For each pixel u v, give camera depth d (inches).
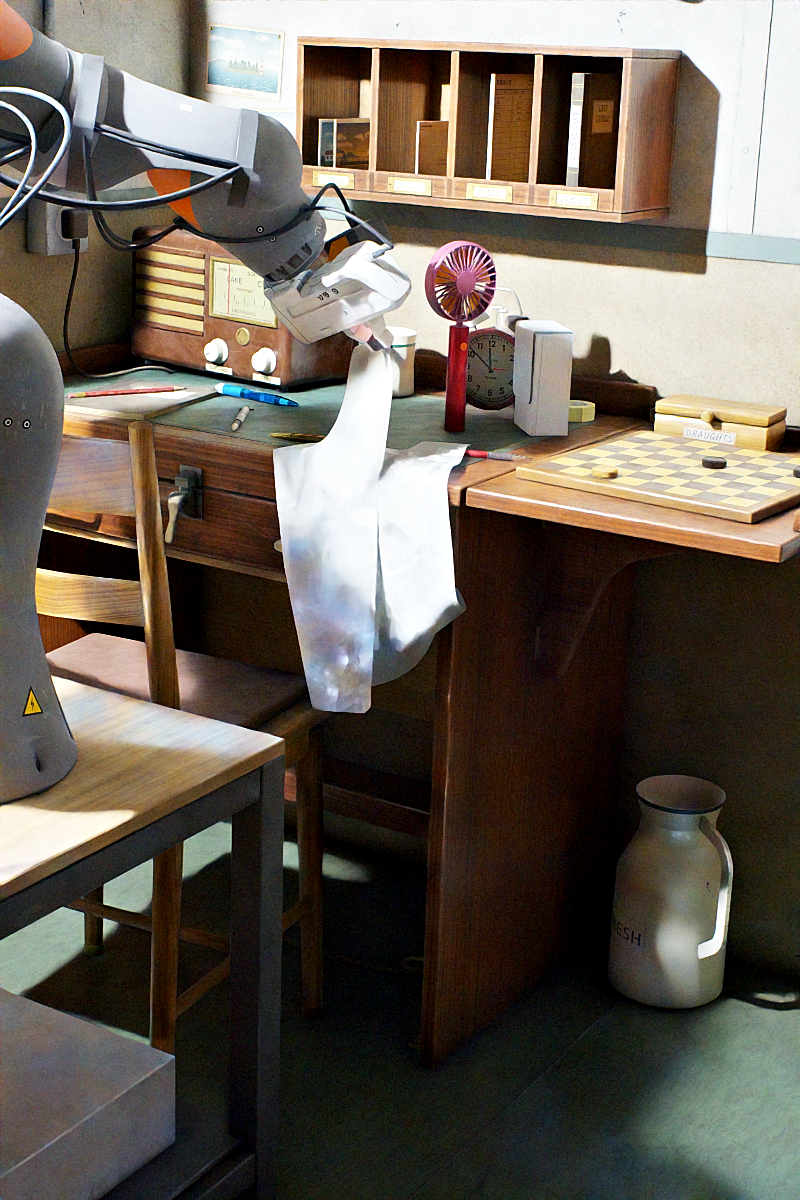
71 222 99.01
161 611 75.28
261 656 115.31
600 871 104.09
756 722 98.54
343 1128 85.58
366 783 110.15
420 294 103.72
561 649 89.84
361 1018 95.24
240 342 101.05
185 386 100.13
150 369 104.22
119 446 73.06
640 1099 88.81
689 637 99.54
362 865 112.87
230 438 89.19
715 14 90.86
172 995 80.85
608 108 93.03
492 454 86.51
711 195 93.12
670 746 101.72
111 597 75.95
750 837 100.33
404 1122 86.23
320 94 99.28
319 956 93.90
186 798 65.13
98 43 101.70
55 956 100.47
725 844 93.20
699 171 93.17
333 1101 87.72
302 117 98.30
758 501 78.15
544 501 79.18
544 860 97.25
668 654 100.47
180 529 91.37
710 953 95.15
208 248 101.17
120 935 103.06
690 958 96.32
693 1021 96.12
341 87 100.82
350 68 101.21
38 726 64.46
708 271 94.14
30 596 64.38
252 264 80.15
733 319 94.01
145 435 72.08
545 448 89.49
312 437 88.44
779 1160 84.32
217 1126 74.85
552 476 81.87
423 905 107.94
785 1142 85.73
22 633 63.97
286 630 113.74
